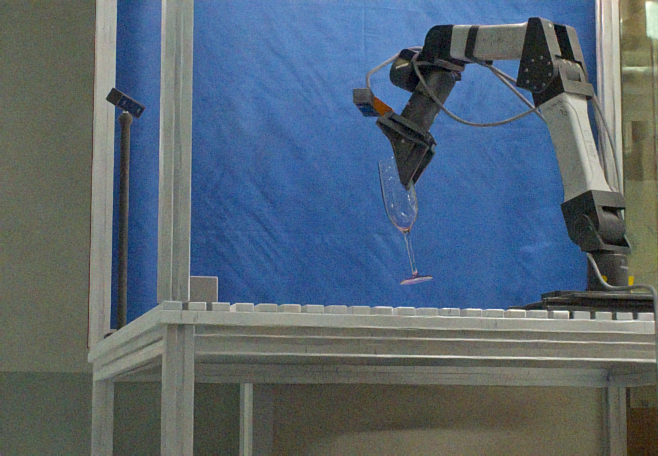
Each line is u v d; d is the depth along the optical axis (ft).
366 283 10.828
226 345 6.985
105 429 10.118
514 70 11.367
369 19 11.112
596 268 7.620
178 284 6.950
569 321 7.357
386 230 10.921
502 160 11.271
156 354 7.229
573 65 8.117
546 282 11.174
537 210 11.227
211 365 10.323
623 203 7.881
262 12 10.953
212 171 10.717
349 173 10.929
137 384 17.539
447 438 11.304
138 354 7.914
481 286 11.053
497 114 11.306
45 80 17.771
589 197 7.769
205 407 17.680
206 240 10.646
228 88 10.810
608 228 7.757
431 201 11.068
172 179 6.995
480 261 11.076
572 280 11.242
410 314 7.175
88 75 17.892
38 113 17.701
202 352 6.959
